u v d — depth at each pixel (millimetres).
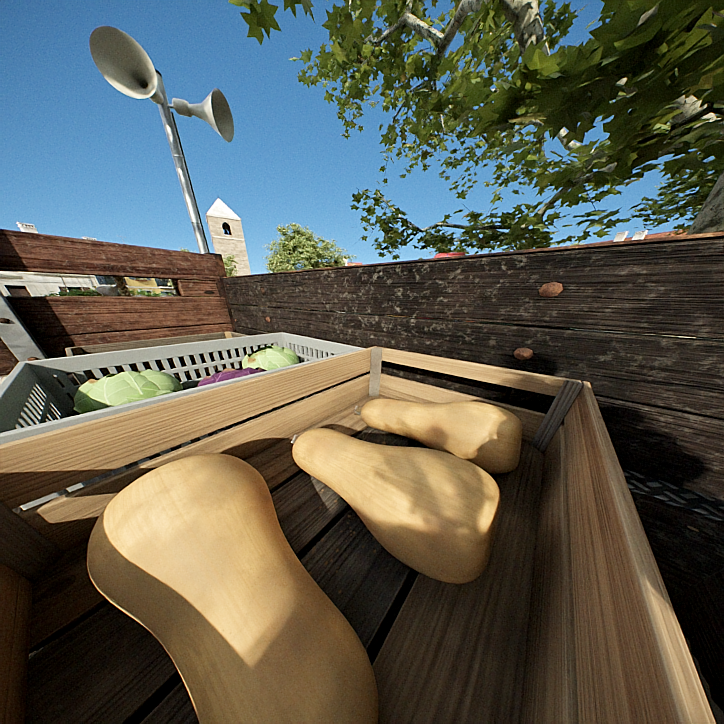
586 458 166
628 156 1607
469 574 135
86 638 140
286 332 686
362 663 108
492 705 118
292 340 613
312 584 134
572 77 1104
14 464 150
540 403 334
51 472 164
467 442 240
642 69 1085
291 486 252
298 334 651
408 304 405
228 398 247
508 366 343
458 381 400
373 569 177
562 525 160
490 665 131
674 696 57
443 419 267
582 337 280
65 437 163
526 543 197
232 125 1954
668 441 266
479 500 148
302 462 245
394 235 4346
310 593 127
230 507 150
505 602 159
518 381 309
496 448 228
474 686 124
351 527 208
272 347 560
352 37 2190
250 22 1739
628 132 1462
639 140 1592
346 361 383
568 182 1994
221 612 110
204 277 780
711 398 235
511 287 304
